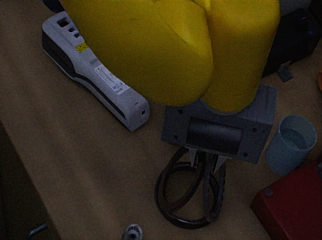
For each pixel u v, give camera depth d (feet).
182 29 1.817
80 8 1.637
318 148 3.256
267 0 1.936
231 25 1.898
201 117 2.341
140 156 3.011
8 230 4.526
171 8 1.859
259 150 2.435
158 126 3.125
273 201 2.854
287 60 3.436
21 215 3.756
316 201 2.901
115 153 2.991
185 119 2.373
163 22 1.650
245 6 1.909
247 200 3.001
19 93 3.062
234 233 2.892
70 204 2.803
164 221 2.852
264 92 2.362
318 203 2.898
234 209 2.960
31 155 2.894
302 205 2.874
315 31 3.434
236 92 2.137
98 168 2.929
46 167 2.877
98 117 3.081
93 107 3.106
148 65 1.714
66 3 1.664
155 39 1.658
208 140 2.352
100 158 2.960
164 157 3.035
